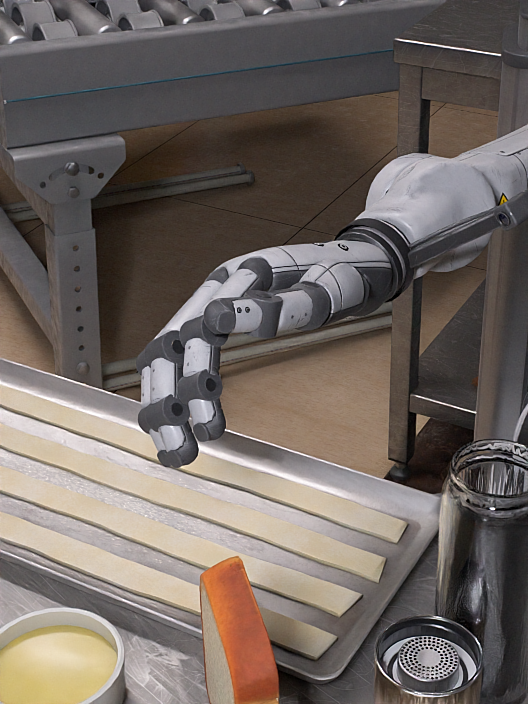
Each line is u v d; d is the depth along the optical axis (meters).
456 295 2.955
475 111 3.881
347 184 3.475
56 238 2.266
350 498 1.007
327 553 0.949
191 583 0.932
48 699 0.821
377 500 1.001
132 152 3.700
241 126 3.838
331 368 2.714
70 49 2.144
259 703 0.694
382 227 0.936
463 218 0.985
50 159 2.186
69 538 0.973
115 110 2.234
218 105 2.318
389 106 3.936
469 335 2.432
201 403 0.776
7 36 2.162
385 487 1.000
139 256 3.163
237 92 2.323
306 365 2.726
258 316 0.780
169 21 2.311
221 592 0.744
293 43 2.324
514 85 1.429
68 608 0.866
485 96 1.915
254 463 1.047
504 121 1.462
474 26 1.962
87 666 0.843
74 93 2.179
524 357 1.608
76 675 0.838
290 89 2.368
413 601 0.915
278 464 1.040
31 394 1.144
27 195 2.409
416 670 0.761
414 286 2.154
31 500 1.013
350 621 0.894
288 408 2.594
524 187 1.056
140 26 2.268
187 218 3.331
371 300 0.911
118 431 1.087
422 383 2.301
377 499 1.001
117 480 1.030
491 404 1.661
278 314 0.790
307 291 0.820
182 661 0.873
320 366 2.721
